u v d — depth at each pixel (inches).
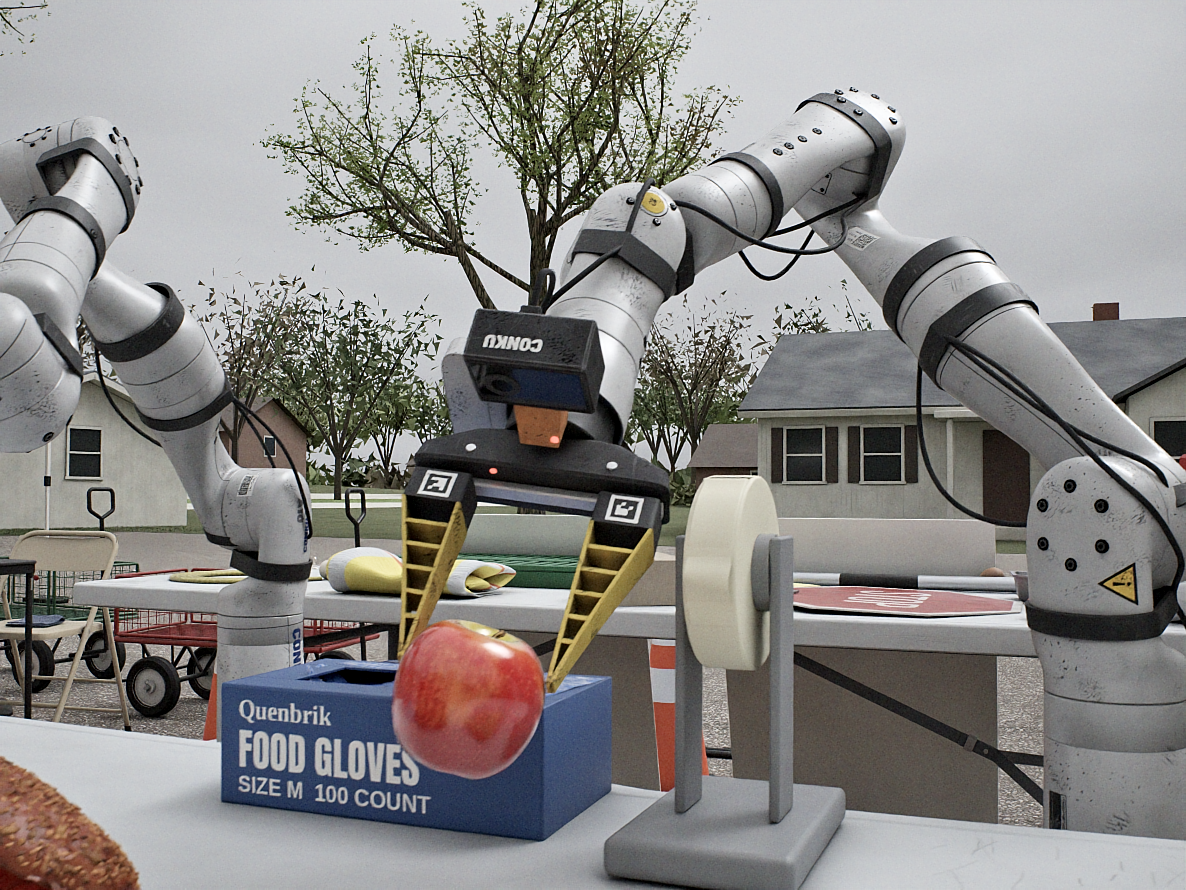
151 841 24.74
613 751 112.58
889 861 23.73
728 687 106.35
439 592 24.40
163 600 90.36
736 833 22.87
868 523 97.96
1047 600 29.82
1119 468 28.57
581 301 28.38
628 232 29.23
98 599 92.94
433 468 25.82
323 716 27.09
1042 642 30.02
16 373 27.83
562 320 23.50
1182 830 28.36
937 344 33.62
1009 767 78.64
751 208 33.80
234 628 47.70
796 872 21.30
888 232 37.91
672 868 21.98
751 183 34.02
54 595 202.39
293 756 27.34
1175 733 28.27
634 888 22.12
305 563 49.26
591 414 26.23
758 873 21.35
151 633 190.80
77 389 30.09
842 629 70.40
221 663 48.08
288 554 48.37
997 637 66.98
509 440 26.02
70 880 13.74
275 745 27.53
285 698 27.47
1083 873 22.81
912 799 102.25
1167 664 28.13
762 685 105.05
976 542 94.97
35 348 28.23
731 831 23.01
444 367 27.05
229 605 47.84
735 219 33.39
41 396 28.52
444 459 25.88
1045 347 32.59
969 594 85.36
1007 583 88.79
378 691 27.19
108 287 40.62
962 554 95.62
